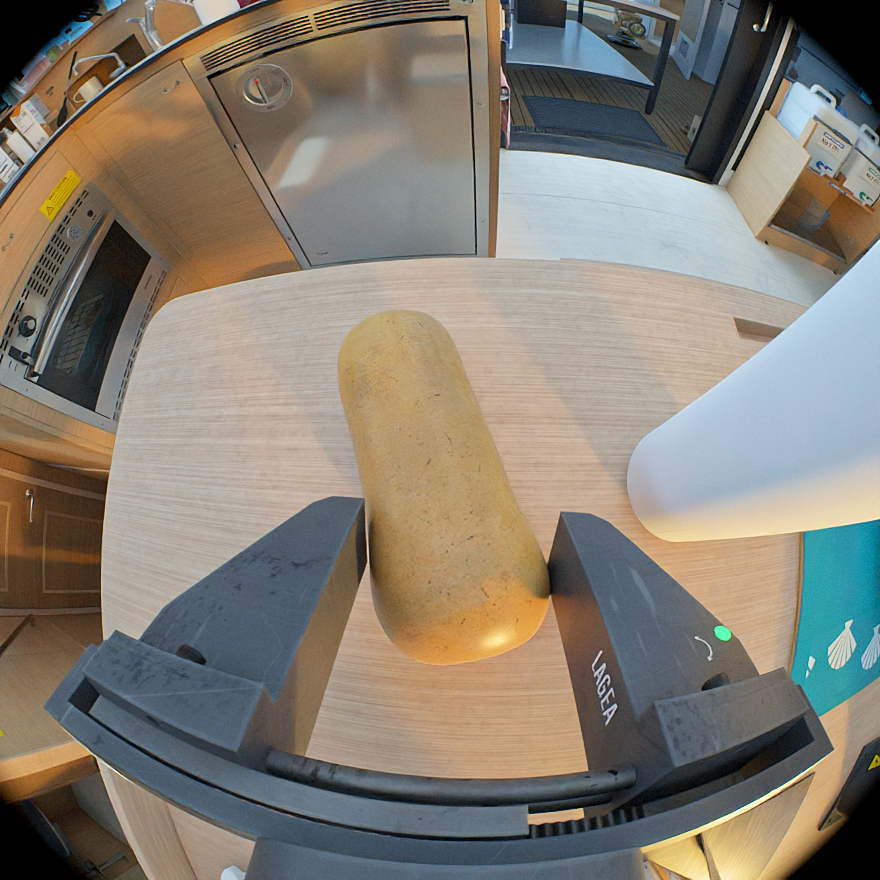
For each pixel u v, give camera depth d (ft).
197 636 0.188
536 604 0.324
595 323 0.560
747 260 3.336
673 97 4.658
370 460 0.387
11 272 1.122
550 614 0.460
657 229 3.530
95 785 2.258
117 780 0.306
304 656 0.205
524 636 0.322
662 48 2.798
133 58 1.570
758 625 0.404
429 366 0.405
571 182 3.822
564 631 0.299
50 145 0.957
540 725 0.417
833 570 0.381
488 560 0.317
